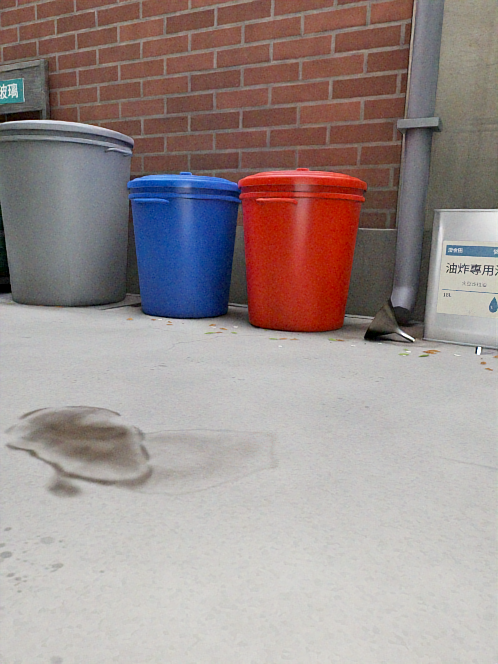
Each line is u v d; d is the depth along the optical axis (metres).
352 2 1.642
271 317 1.464
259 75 1.815
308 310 1.434
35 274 1.765
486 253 1.278
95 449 0.639
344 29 1.666
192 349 1.199
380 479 0.585
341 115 1.714
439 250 1.332
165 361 1.083
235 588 0.399
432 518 0.506
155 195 1.526
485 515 0.515
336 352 1.211
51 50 2.199
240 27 1.817
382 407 0.831
